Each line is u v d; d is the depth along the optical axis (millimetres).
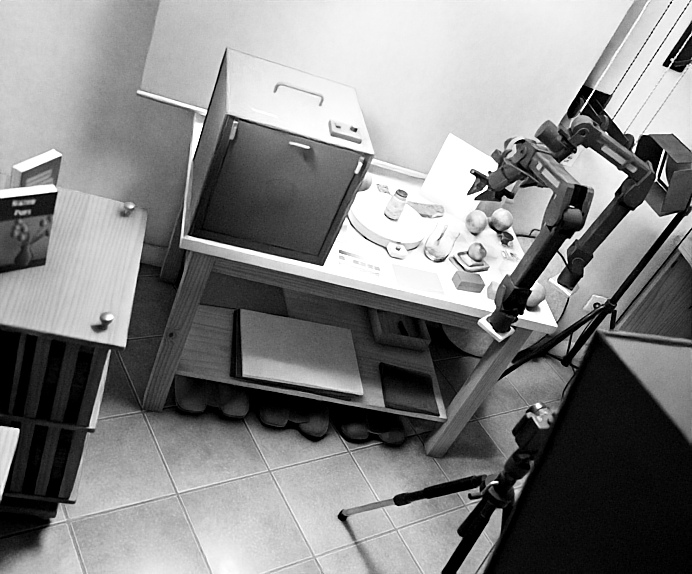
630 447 1065
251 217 1888
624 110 2645
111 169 2584
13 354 1734
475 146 2508
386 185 2476
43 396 1624
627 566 1085
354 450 2530
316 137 1765
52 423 1645
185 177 2635
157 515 2076
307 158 1797
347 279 2035
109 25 2270
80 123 2464
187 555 2020
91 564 1905
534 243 1951
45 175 1589
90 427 1670
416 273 2165
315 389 2387
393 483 2482
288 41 2211
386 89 2342
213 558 2042
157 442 2258
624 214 2231
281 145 1766
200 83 2266
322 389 2393
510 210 2876
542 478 1164
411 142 2473
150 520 2057
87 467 2107
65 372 1555
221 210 1864
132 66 2359
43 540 1906
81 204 1791
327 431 2547
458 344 3125
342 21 2189
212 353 2366
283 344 2465
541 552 1175
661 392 1054
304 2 2142
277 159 1789
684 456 1018
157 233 2775
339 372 2464
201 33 2169
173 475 2192
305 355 2465
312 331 2569
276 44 2213
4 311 1458
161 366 2215
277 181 1827
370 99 2358
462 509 2509
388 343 2716
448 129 2456
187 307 2079
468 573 2321
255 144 1756
